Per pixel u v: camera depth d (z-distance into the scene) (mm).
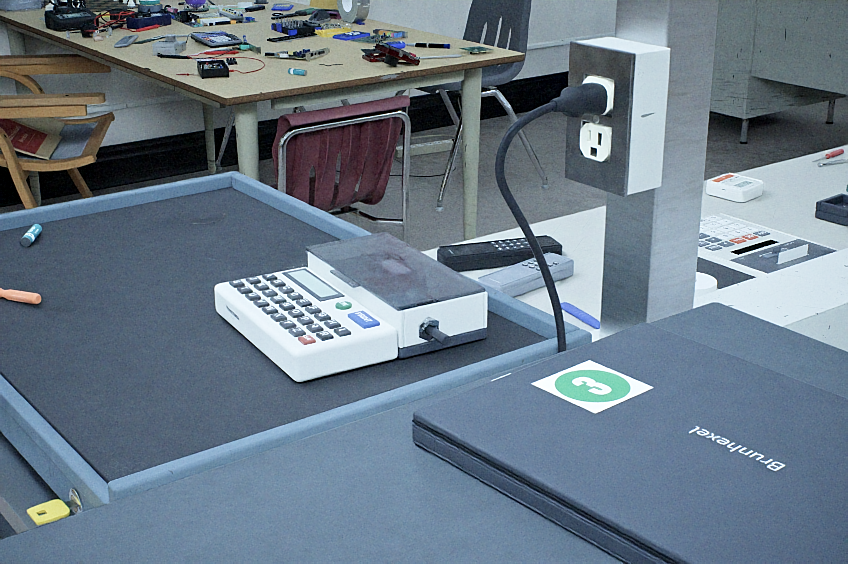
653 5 983
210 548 596
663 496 599
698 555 552
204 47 3390
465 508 629
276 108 2948
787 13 4907
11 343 1027
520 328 1052
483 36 5578
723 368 737
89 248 1250
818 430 663
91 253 1236
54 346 1021
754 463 629
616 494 601
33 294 1096
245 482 655
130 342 1027
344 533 608
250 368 978
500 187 954
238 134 2947
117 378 962
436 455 678
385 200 4517
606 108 985
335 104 5205
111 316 1081
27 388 946
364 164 3146
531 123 5627
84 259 1220
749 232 1656
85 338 1036
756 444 648
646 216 1041
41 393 938
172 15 3837
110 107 4593
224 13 3929
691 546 559
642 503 593
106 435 874
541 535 605
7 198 4460
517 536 605
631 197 1050
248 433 876
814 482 612
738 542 562
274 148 2948
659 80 981
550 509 614
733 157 5056
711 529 572
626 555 579
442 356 998
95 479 824
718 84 5249
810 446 646
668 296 1074
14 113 3483
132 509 630
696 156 1042
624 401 696
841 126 5541
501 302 1078
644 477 616
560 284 1594
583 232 1791
